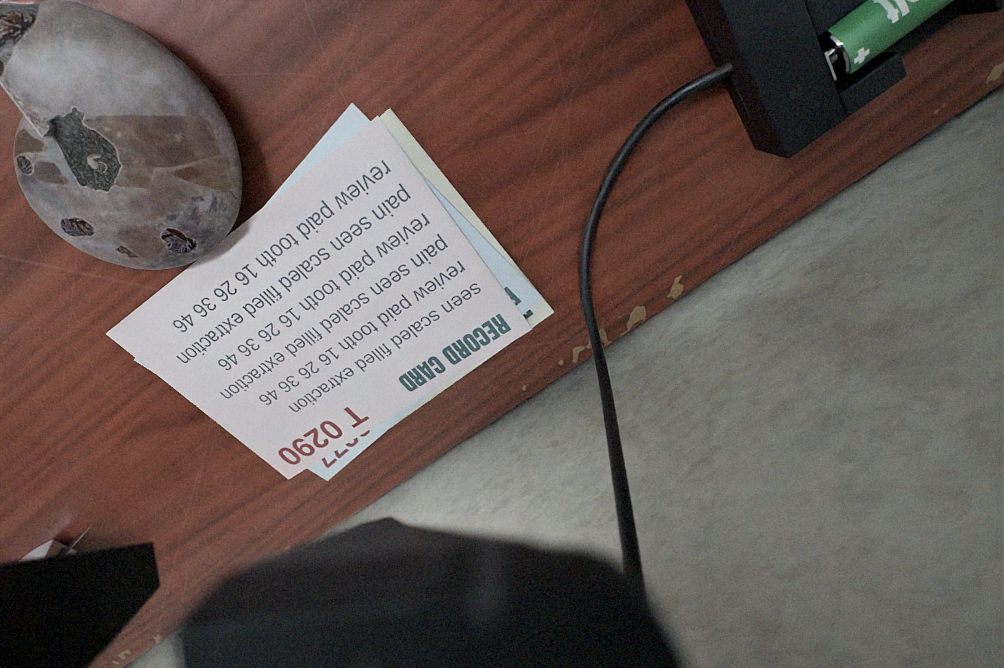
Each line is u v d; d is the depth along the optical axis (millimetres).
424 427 253
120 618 97
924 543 123
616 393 234
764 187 204
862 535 133
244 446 251
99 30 151
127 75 155
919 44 182
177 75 159
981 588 111
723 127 191
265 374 226
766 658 128
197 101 163
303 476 264
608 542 181
